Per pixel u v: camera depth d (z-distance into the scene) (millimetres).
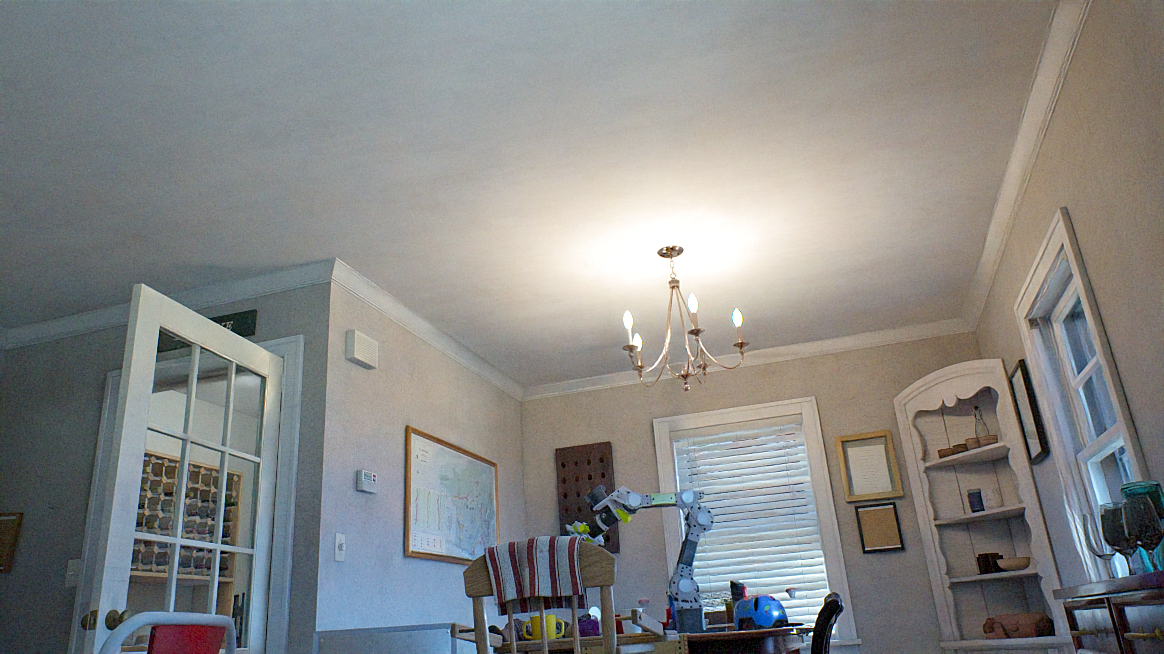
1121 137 2357
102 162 2932
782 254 4028
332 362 3693
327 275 3789
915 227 3849
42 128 2730
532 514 5559
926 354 5104
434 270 3937
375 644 2838
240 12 2306
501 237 3667
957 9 2487
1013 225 3714
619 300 4435
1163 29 1996
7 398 4196
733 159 3191
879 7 2457
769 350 5355
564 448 5564
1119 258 2534
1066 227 2920
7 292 3853
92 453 3907
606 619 1781
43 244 3453
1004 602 4544
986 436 4499
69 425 4008
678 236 3773
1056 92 2803
